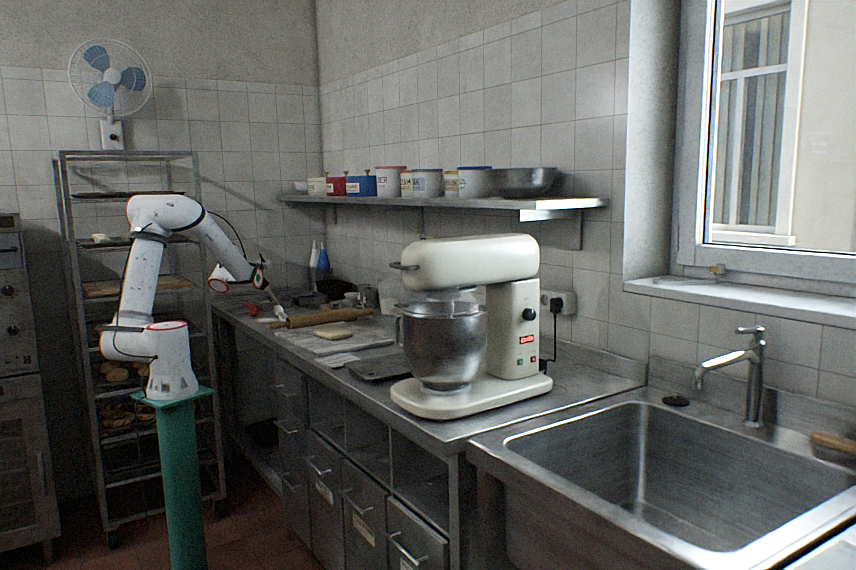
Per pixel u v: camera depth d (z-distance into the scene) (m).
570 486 1.207
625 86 1.745
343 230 3.387
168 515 1.975
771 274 1.651
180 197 2.003
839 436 1.360
